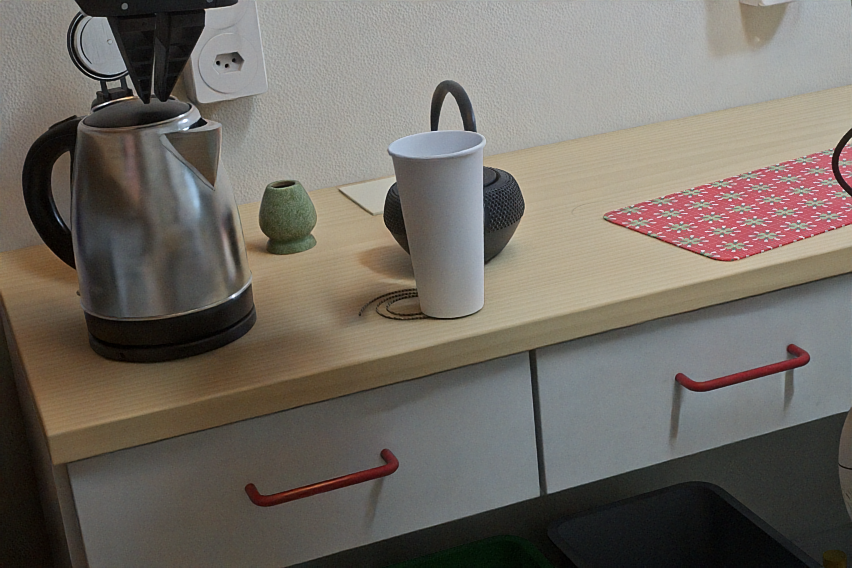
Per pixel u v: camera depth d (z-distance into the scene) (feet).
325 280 4.921
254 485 4.268
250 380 4.187
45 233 4.655
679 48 6.380
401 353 4.287
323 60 5.822
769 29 6.514
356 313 4.604
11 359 5.581
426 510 4.514
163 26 4.184
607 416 4.653
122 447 4.061
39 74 5.447
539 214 5.369
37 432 4.576
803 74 6.648
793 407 4.912
